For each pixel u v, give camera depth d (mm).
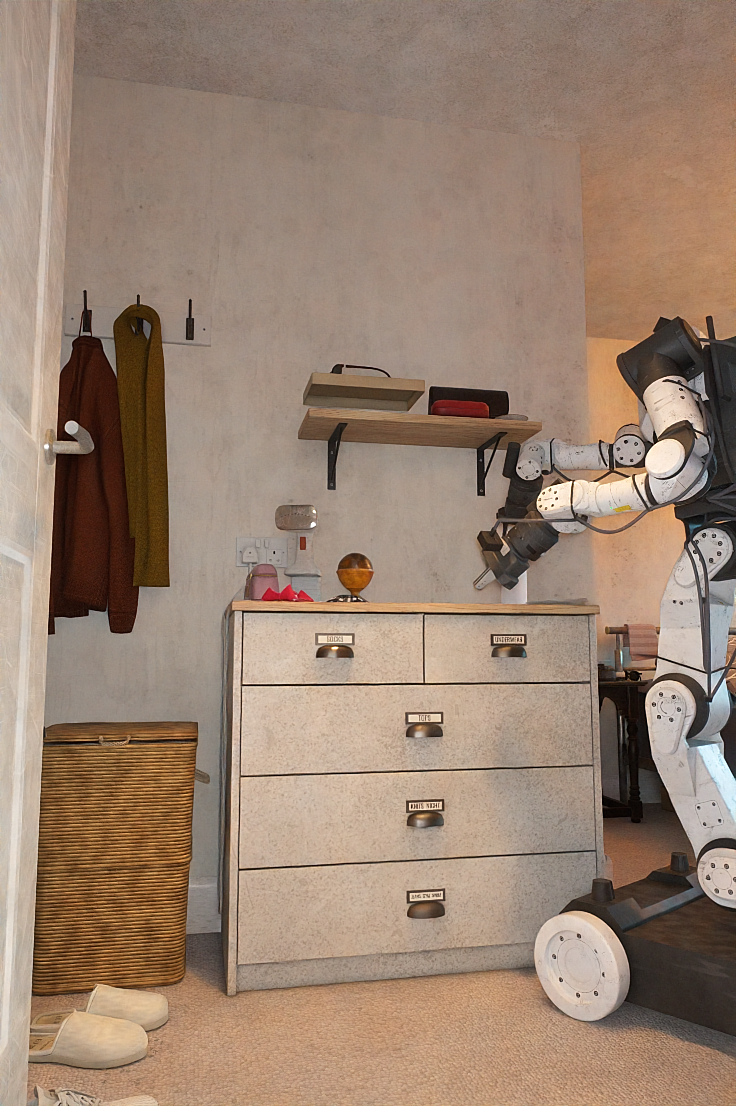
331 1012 1713
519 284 2655
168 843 1876
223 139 2504
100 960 1826
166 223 2437
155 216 2432
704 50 2344
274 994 1806
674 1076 1449
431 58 2374
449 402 2315
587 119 2644
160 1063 1499
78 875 1831
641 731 3925
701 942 1629
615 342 4466
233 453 2398
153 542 2229
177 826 1884
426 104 2571
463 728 1977
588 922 1677
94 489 2173
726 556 1742
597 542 4305
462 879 1934
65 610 2199
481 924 1931
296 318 2486
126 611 2189
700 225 3294
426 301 2581
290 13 2207
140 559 2219
